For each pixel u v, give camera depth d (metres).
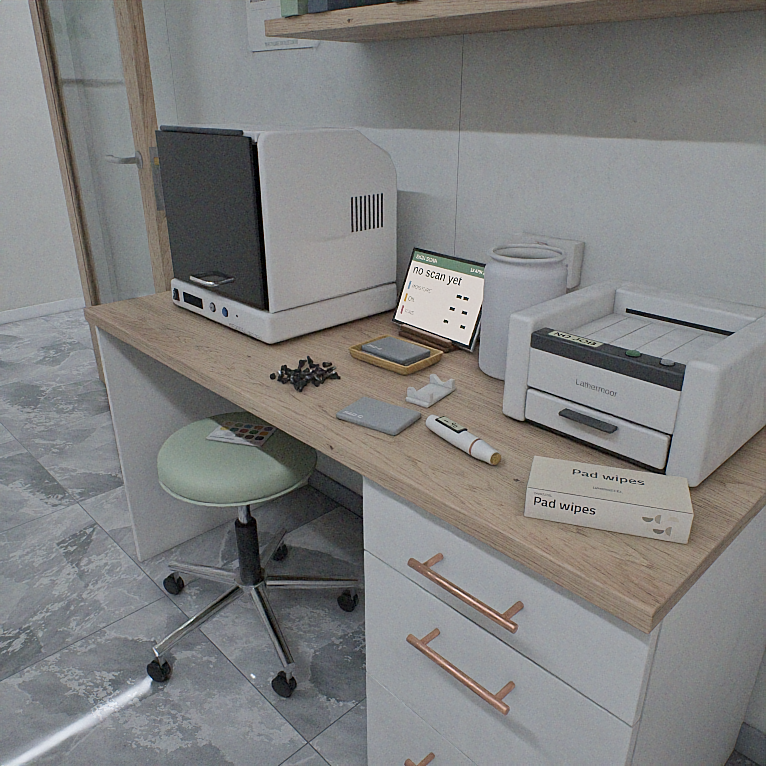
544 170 1.281
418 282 1.371
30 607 1.694
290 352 1.289
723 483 0.851
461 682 0.853
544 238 1.288
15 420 2.674
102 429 2.601
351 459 0.934
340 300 1.398
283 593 1.740
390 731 1.109
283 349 1.304
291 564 1.848
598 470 0.802
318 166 1.259
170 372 1.750
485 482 0.853
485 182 1.388
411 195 1.548
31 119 3.629
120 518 2.051
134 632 1.614
